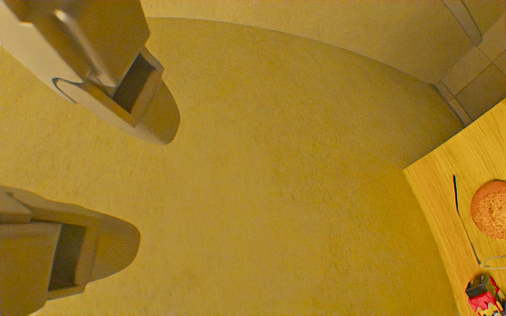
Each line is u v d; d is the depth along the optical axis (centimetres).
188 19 35.1
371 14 42.5
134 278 12.9
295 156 24.0
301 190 21.8
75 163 15.5
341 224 21.1
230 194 19.1
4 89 15.5
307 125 27.7
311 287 16.6
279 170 22.3
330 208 21.7
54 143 15.5
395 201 25.8
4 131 13.6
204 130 22.0
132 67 6.3
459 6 38.2
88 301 10.7
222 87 26.5
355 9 40.8
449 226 22.2
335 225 20.8
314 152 25.4
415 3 39.4
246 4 36.0
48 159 14.5
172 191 17.5
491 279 15.0
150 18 32.0
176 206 16.9
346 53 50.8
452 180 21.9
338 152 26.9
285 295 15.6
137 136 7.3
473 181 19.0
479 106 60.9
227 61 30.2
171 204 16.9
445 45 55.6
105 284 11.8
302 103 30.1
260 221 18.6
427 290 19.6
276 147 23.8
